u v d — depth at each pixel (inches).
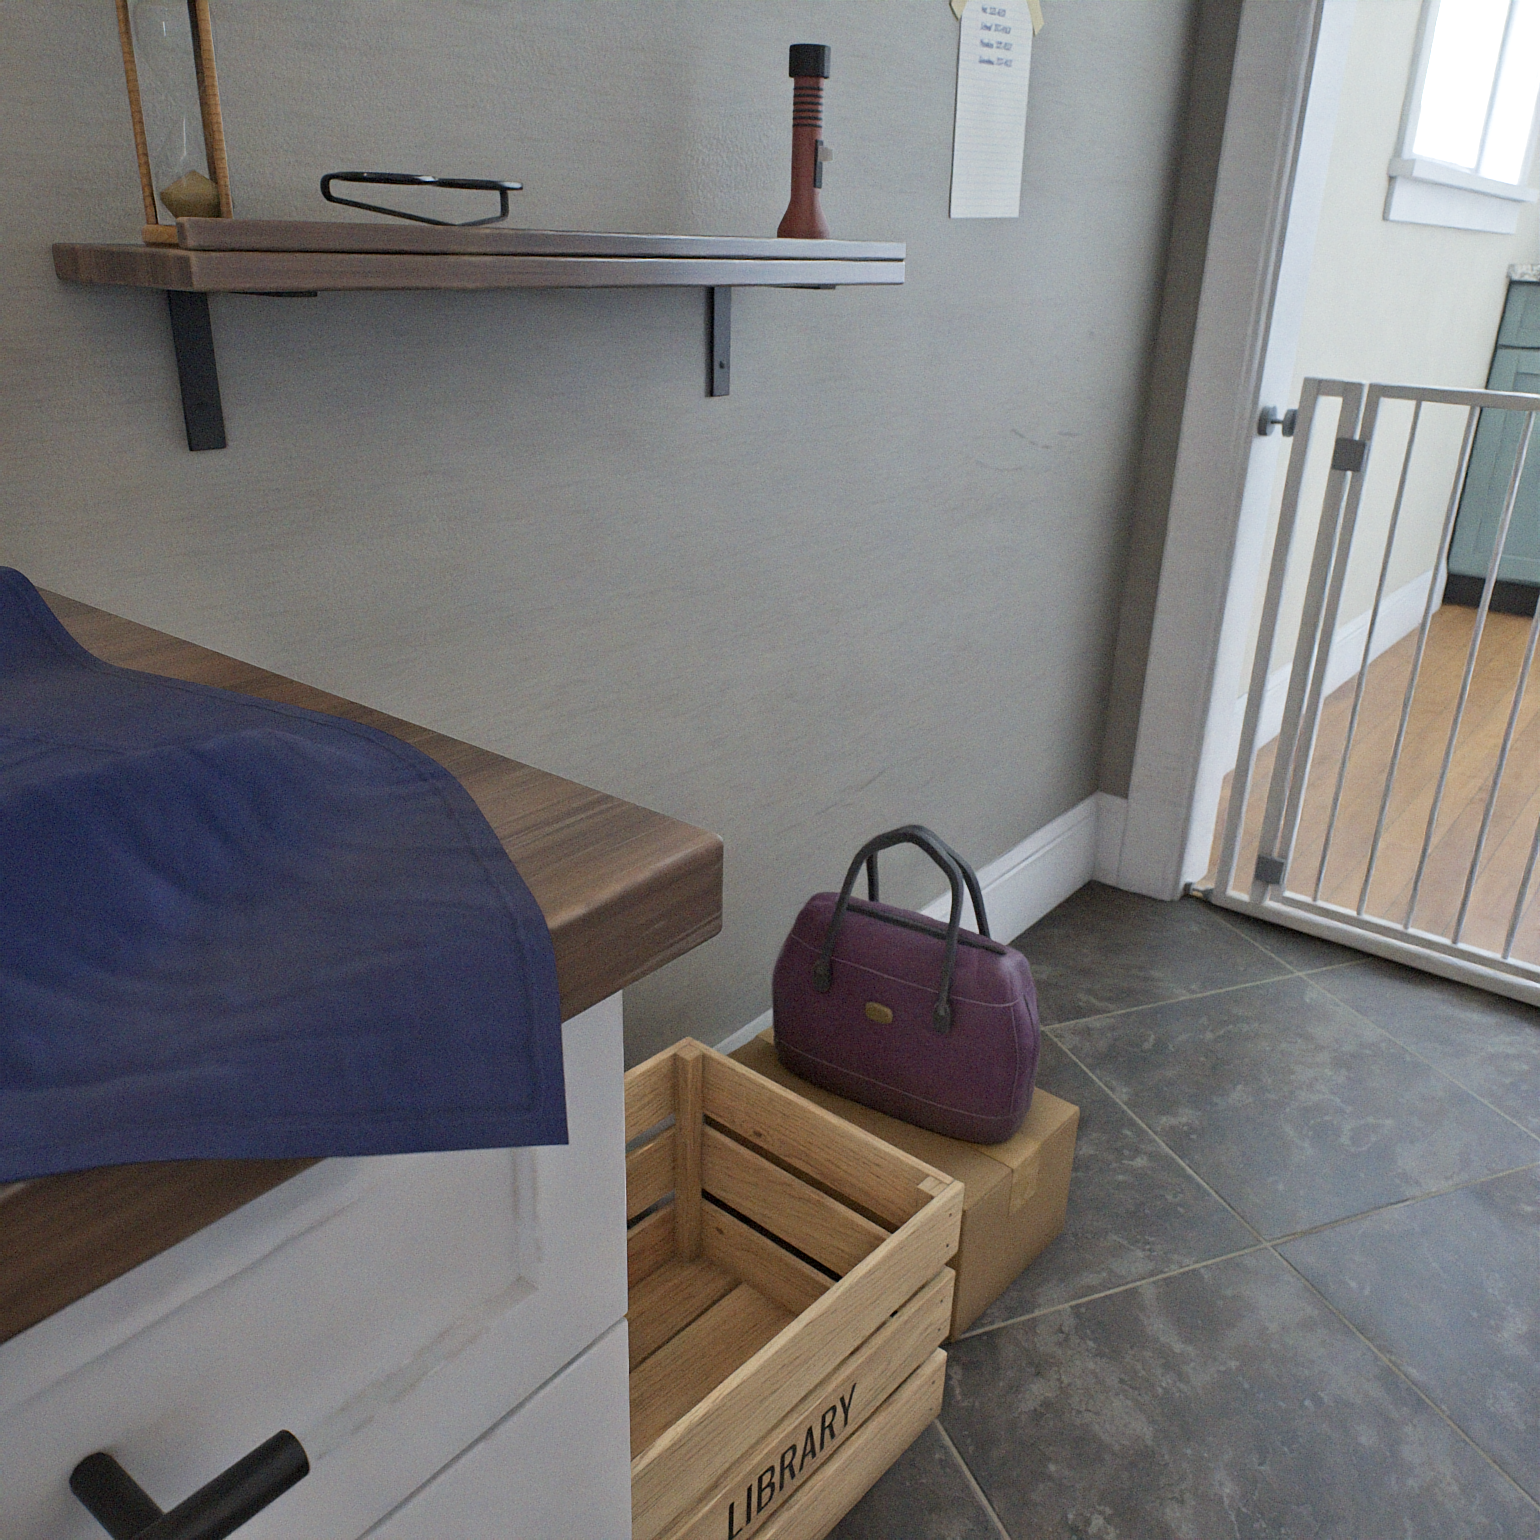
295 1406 13.39
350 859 13.39
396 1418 14.19
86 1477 11.37
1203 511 70.56
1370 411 65.30
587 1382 16.95
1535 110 122.67
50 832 11.26
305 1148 9.95
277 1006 10.79
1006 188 54.11
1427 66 93.21
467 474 36.15
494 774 15.73
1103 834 79.83
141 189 27.53
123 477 28.77
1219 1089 61.18
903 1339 39.81
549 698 40.88
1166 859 77.87
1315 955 73.20
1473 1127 59.09
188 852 12.29
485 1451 15.60
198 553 30.58
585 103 36.08
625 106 37.22
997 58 51.16
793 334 45.75
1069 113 56.70
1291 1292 49.34
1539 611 63.43
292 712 17.37
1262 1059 63.57
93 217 26.93
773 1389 34.36
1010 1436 42.98
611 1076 15.67
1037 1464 42.02
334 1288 13.40
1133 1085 61.26
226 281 24.08
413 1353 14.61
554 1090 11.58
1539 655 130.72
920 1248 38.95
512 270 29.08
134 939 11.38
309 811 13.89
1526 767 101.54
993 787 68.14
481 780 15.55
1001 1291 48.69
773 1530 36.68
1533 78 121.52
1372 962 72.67
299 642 33.32
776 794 52.30
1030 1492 41.07
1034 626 67.07
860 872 59.32
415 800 14.83
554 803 14.99
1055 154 56.66
